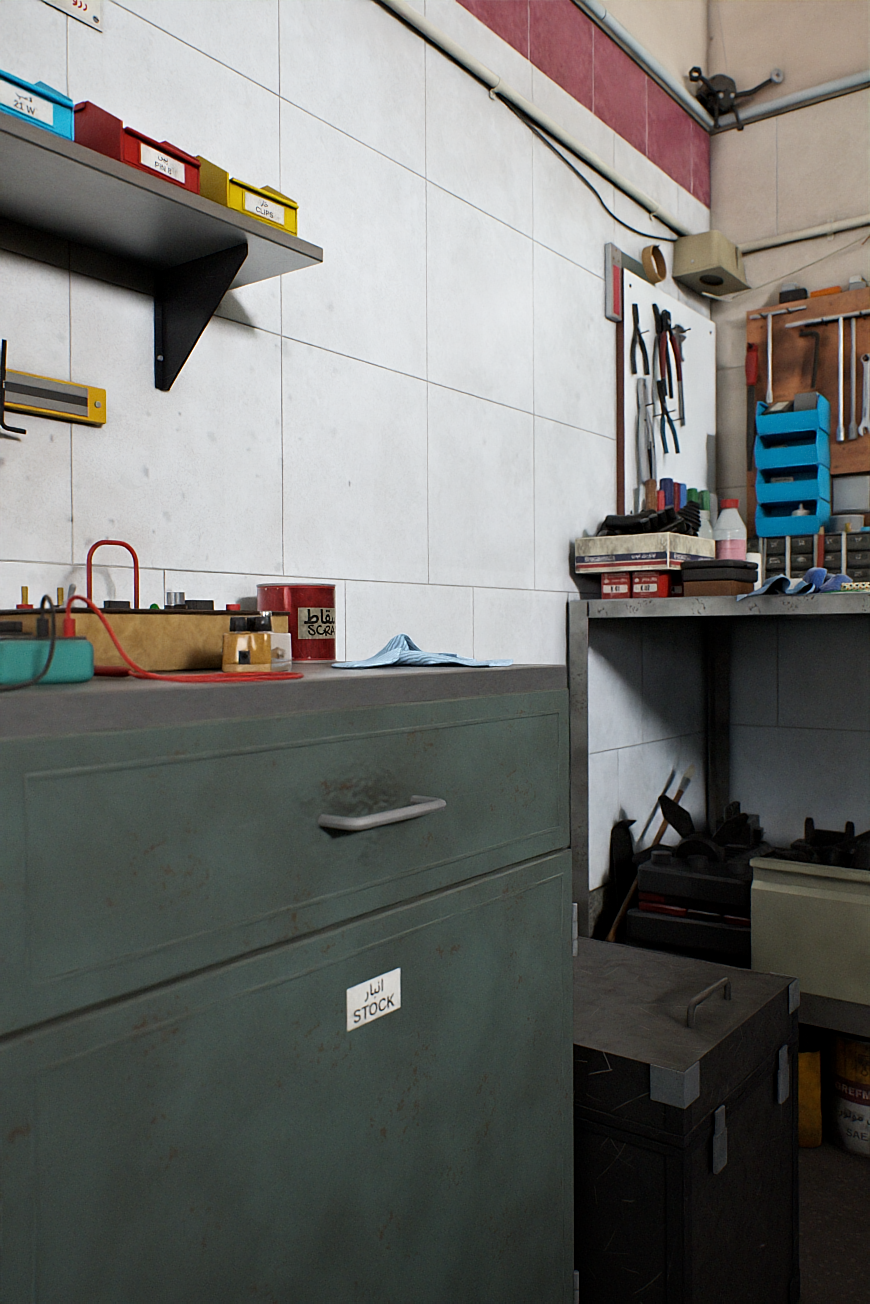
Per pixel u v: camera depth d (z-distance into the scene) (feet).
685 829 7.035
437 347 5.675
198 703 2.484
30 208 3.559
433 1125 3.168
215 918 2.485
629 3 7.595
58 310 3.821
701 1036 4.108
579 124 6.928
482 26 6.014
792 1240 4.745
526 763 3.602
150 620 3.334
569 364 6.827
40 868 2.116
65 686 2.458
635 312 7.398
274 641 3.167
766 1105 4.468
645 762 7.748
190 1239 2.419
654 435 7.706
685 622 8.322
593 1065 3.988
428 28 5.493
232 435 4.497
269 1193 2.620
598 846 7.162
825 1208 5.532
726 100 8.369
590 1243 4.006
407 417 5.466
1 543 3.644
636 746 7.627
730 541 6.915
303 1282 2.718
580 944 5.326
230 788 2.522
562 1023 3.786
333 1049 2.809
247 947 2.568
